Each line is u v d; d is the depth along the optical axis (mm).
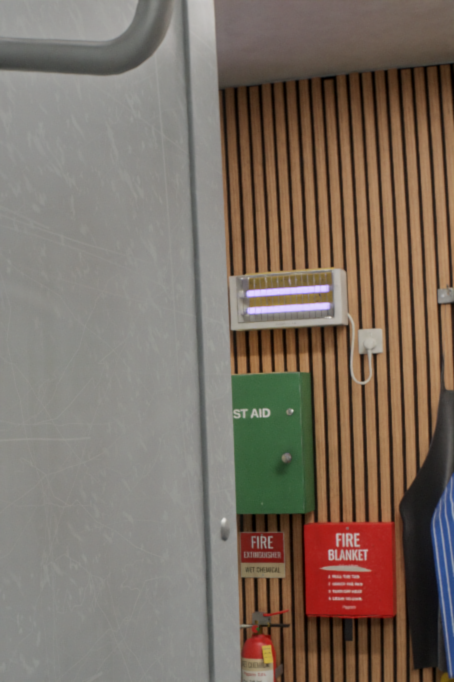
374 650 3782
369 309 3705
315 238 3753
